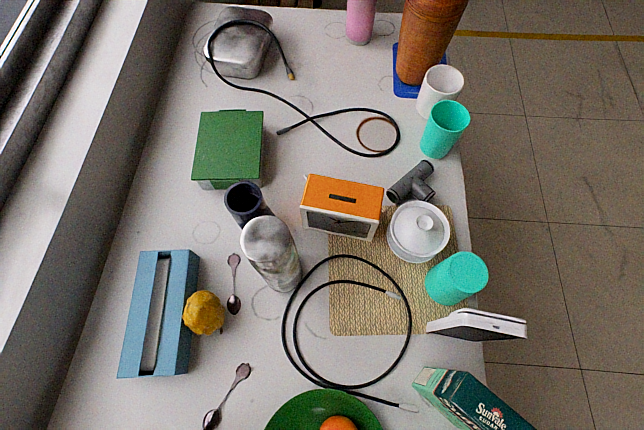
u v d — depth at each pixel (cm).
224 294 56.9
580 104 169.1
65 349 53.9
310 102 73.2
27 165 54.3
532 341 124.6
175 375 51.9
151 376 47.3
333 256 58.8
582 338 125.4
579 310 129.3
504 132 161.8
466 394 35.8
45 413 51.2
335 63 77.9
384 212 62.9
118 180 64.0
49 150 55.4
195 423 49.5
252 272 58.4
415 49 64.6
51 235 49.7
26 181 53.2
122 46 64.9
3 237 49.5
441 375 42.9
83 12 64.9
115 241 60.2
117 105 62.5
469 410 35.2
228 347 53.6
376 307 56.1
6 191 51.8
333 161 67.4
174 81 75.1
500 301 130.2
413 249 53.4
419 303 56.4
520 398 117.2
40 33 59.9
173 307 51.1
